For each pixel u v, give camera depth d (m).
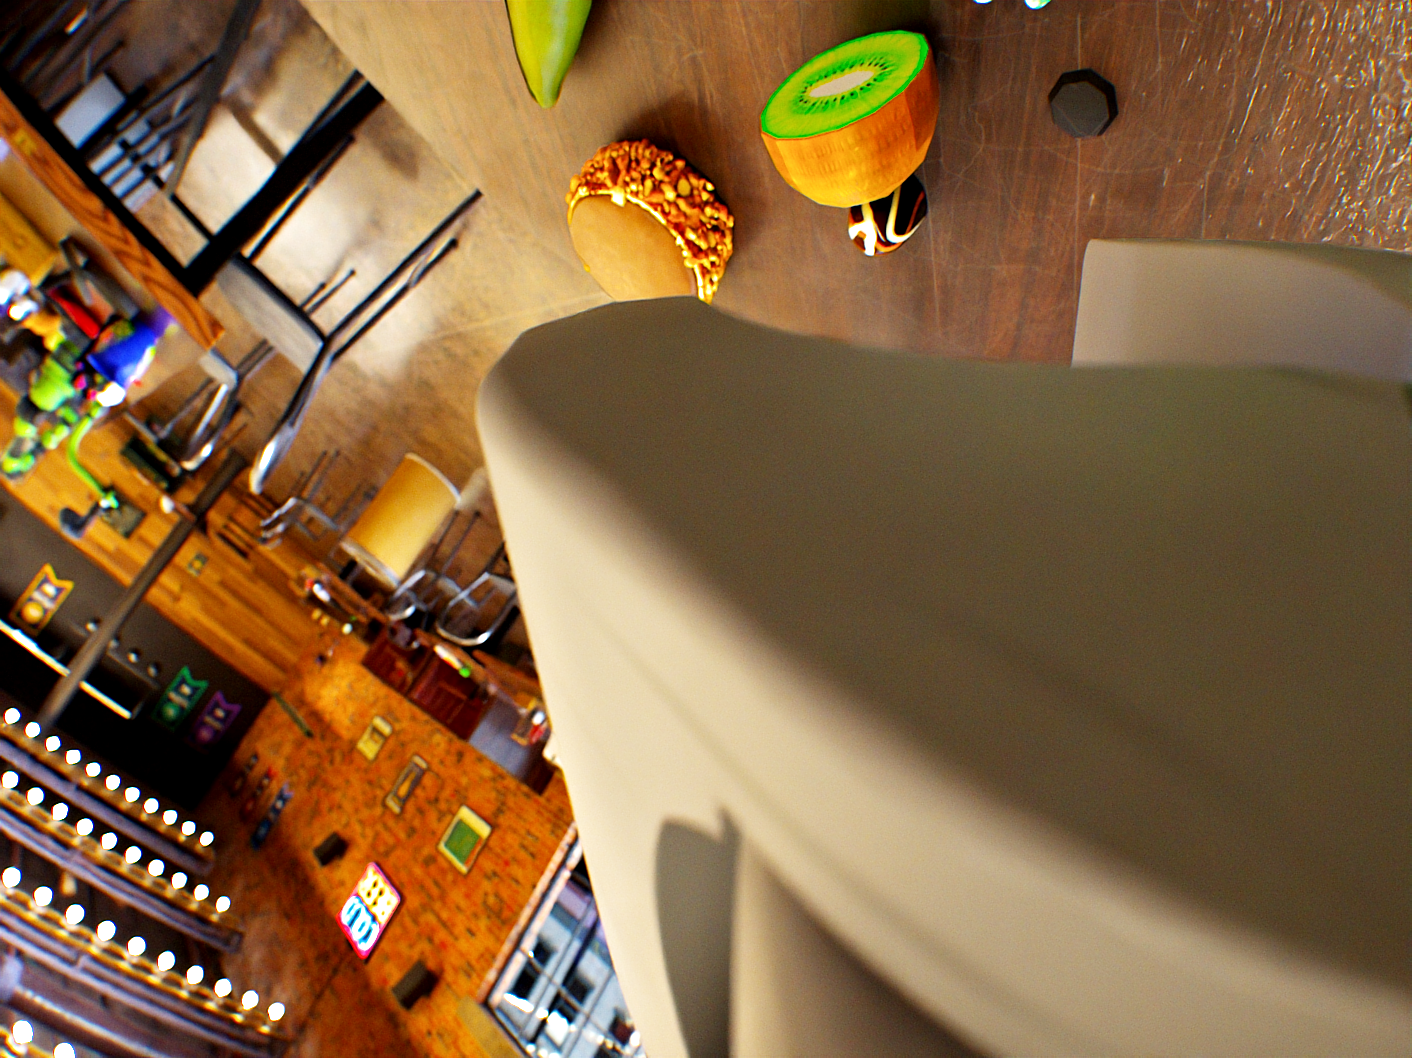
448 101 0.380
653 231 0.324
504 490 0.056
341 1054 8.007
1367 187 0.184
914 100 0.210
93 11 2.126
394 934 8.710
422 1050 7.401
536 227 0.425
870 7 0.231
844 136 0.211
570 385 0.056
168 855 8.562
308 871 10.580
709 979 0.066
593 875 0.082
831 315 0.350
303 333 1.885
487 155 0.398
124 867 6.842
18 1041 3.465
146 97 2.838
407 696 9.299
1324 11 0.160
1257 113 0.189
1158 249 0.088
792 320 0.367
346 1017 8.322
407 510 4.666
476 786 9.478
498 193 0.420
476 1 0.317
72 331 2.192
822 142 0.214
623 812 0.055
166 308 1.252
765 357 0.055
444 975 7.863
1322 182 0.191
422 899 8.797
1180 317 0.087
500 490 0.058
